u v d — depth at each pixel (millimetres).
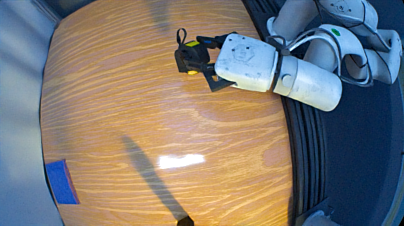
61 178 364
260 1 436
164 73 429
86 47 450
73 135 399
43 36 417
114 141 398
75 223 342
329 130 1206
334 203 1047
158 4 475
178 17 462
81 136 399
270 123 406
